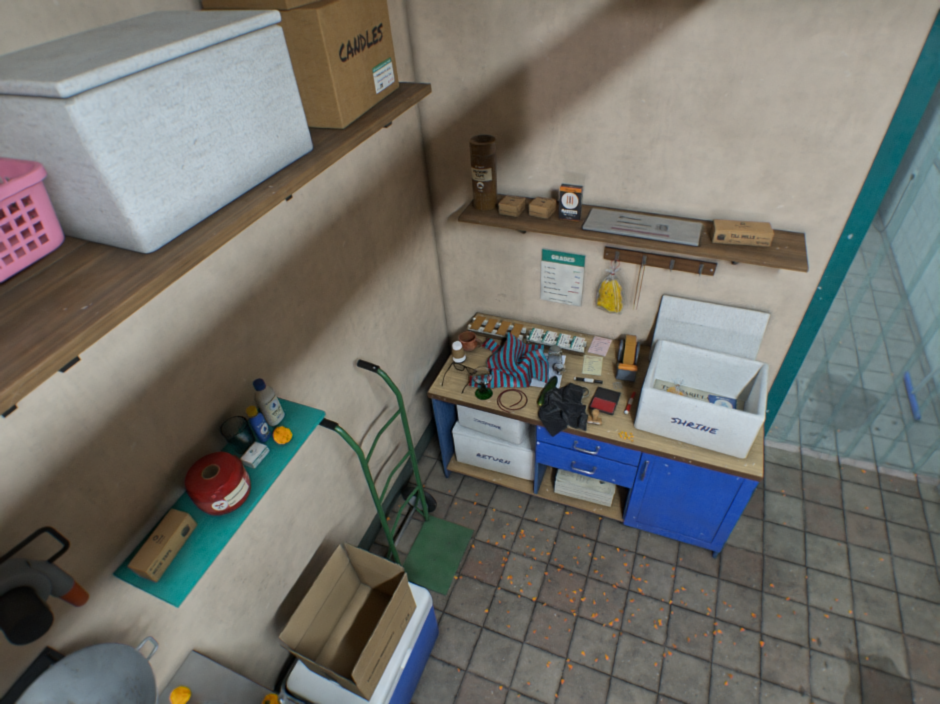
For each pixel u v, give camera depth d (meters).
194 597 1.603
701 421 2.077
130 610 1.383
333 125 1.194
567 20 1.824
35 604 0.967
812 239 2.006
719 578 2.510
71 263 0.827
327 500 2.235
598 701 2.167
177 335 1.349
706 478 2.198
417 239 2.501
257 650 1.977
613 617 2.411
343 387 2.165
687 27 1.708
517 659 2.306
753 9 1.611
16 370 0.641
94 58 0.742
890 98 1.626
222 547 1.355
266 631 2.008
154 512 1.396
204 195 0.892
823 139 1.773
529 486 2.829
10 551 0.983
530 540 2.717
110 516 1.272
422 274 2.634
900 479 2.831
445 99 2.180
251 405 1.669
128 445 1.280
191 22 0.904
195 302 1.381
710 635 2.326
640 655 2.286
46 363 0.654
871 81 1.617
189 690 1.526
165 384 1.346
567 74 1.943
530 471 2.795
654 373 2.279
